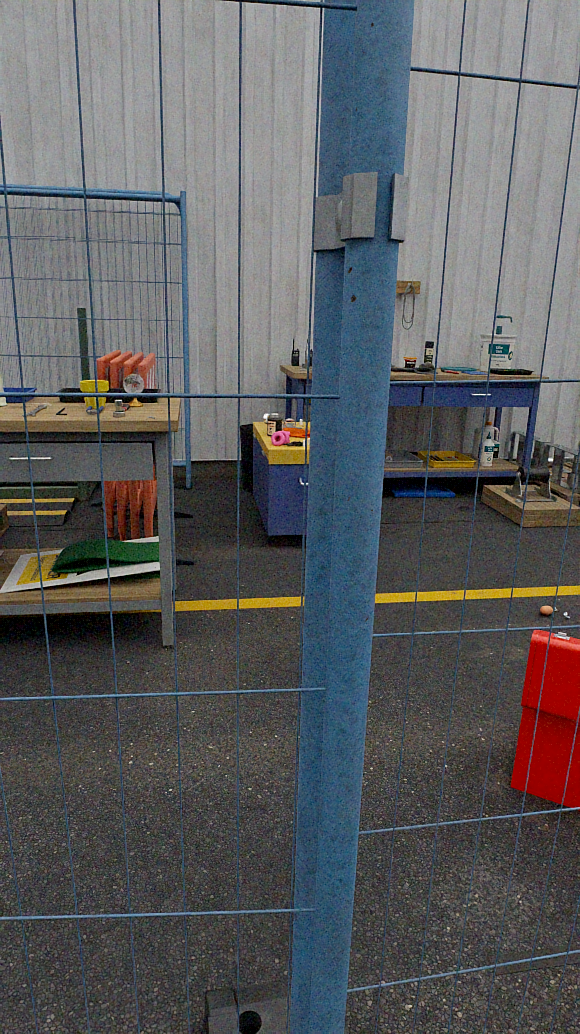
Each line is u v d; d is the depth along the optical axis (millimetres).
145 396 476
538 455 4920
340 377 485
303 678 656
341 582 521
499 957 1305
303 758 679
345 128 501
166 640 2489
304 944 748
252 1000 1085
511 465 4829
